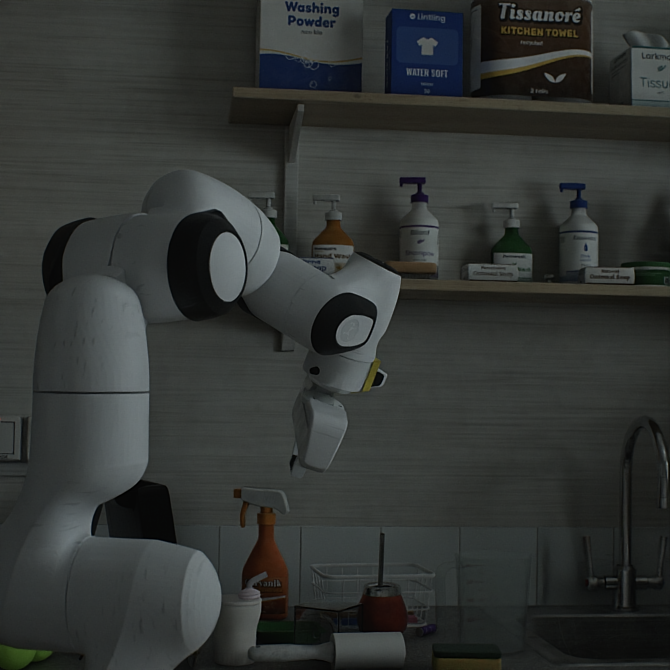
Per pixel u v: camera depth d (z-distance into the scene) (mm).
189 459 2294
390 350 2348
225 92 2340
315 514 2315
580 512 2373
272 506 2160
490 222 2384
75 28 2314
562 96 2267
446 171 2380
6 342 2268
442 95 2194
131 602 1117
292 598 2287
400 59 2187
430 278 2280
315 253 2264
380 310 1644
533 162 2401
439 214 2374
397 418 2343
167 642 1122
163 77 2328
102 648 1122
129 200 2308
